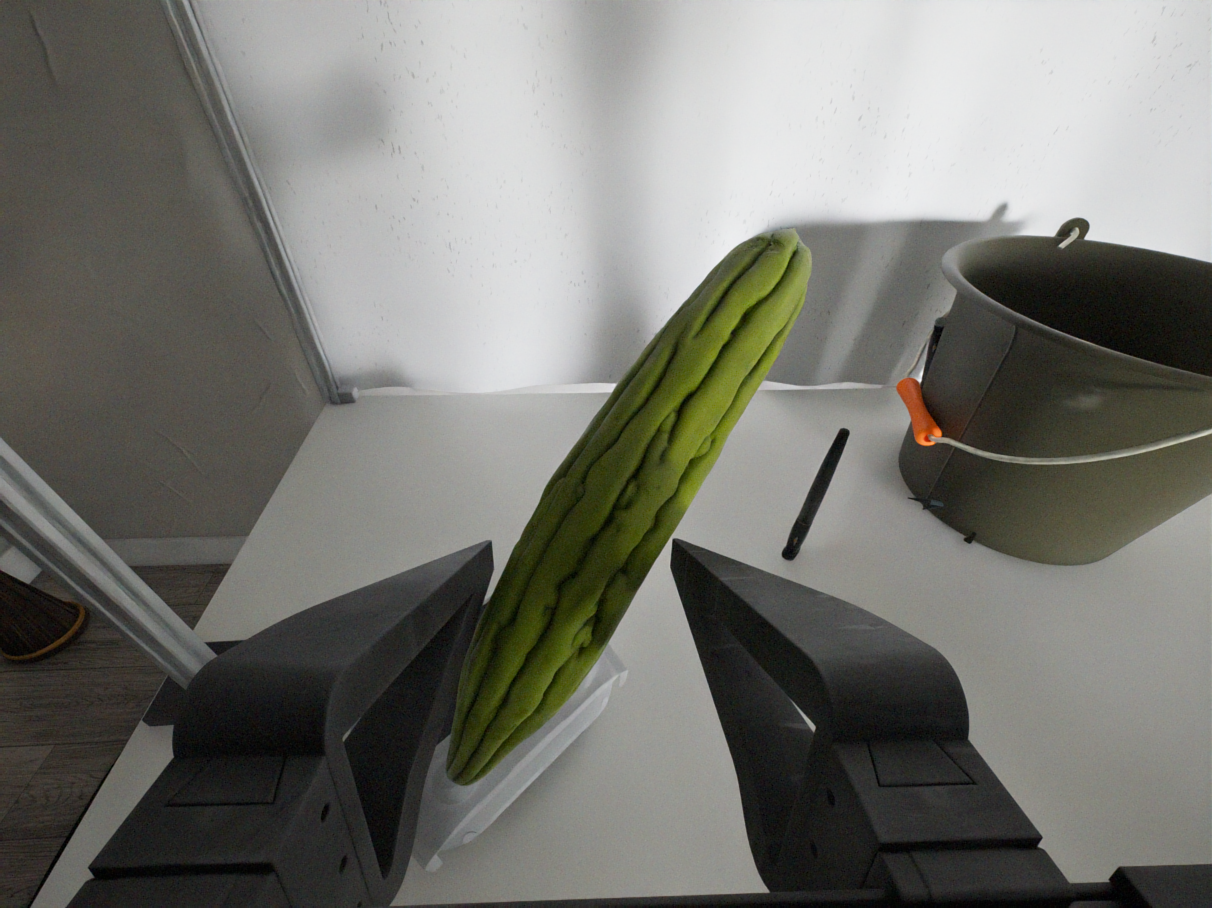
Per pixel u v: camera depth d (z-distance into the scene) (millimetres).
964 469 491
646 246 594
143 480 1322
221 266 973
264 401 1182
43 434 1208
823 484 430
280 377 1142
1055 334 365
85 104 798
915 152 545
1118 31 490
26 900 961
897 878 54
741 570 112
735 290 140
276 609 437
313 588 454
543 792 341
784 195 572
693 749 364
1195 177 581
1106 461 401
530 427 643
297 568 470
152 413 1187
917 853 56
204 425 1218
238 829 57
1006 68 502
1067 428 403
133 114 810
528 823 328
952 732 68
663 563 488
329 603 90
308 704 65
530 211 562
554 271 611
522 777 316
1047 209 607
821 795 70
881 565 495
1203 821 342
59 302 1002
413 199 535
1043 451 425
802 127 528
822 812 70
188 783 61
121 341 1063
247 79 463
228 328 1058
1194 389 339
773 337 144
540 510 131
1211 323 487
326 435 617
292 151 504
